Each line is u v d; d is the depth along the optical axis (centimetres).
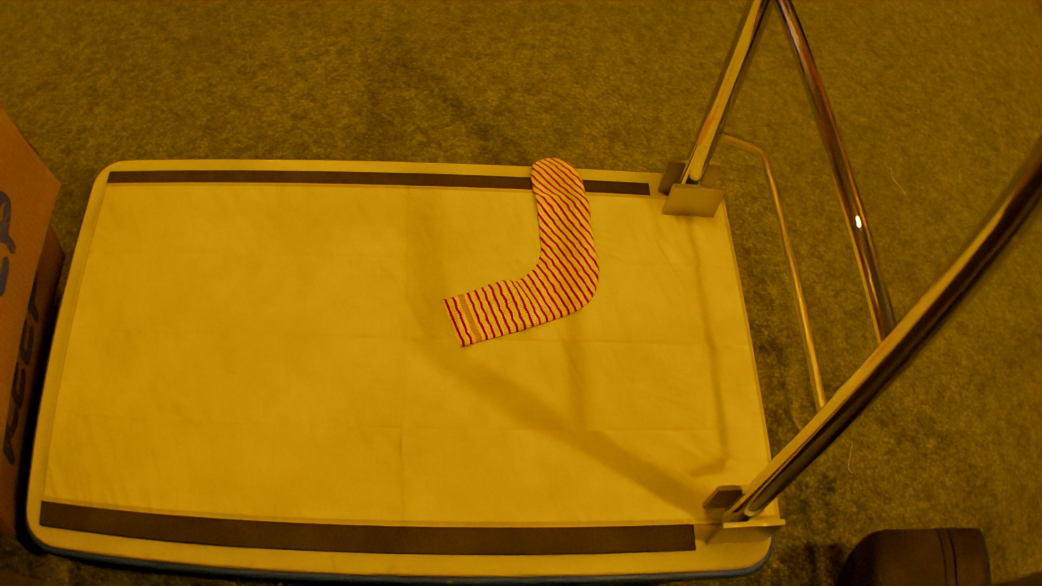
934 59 143.7
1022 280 119.1
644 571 76.9
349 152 116.3
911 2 152.6
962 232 122.1
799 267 114.6
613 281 91.9
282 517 75.4
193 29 126.3
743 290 111.6
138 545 72.4
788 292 112.3
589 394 84.9
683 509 79.8
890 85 137.2
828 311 111.5
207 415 79.4
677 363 87.7
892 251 118.2
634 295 91.3
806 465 63.7
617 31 134.6
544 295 89.7
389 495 77.6
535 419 83.0
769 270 113.8
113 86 119.0
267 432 79.3
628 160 120.7
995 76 145.1
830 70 136.7
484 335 86.6
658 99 127.6
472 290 89.5
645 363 87.3
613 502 79.5
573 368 86.2
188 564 72.6
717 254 95.2
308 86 121.8
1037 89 146.6
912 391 106.6
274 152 115.1
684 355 88.3
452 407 82.7
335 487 77.4
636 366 87.0
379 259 90.2
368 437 80.2
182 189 92.2
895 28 146.5
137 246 87.9
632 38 134.1
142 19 127.0
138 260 87.0
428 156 117.2
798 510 96.8
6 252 79.2
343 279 88.5
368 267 89.6
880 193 123.6
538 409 83.6
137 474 75.4
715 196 94.5
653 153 121.9
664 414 84.7
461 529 76.8
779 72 134.5
